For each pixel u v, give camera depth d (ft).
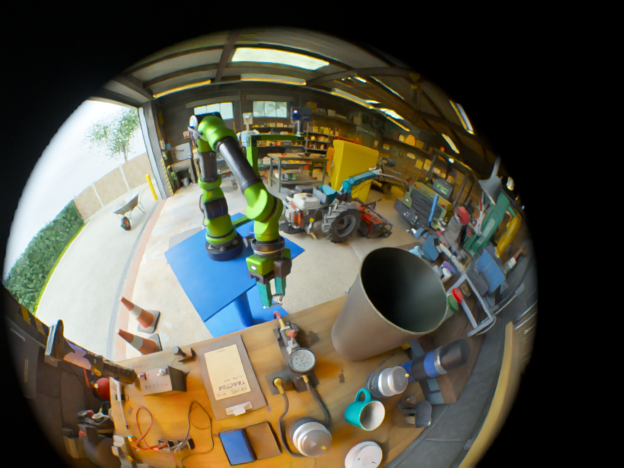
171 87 2.680
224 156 0.773
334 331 1.429
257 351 1.515
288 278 5.328
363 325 0.826
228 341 1.558
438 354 0.773
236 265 2.086
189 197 10.317
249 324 4.237
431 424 0.791
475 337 1.049
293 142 12.984
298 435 0.828
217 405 1.191
